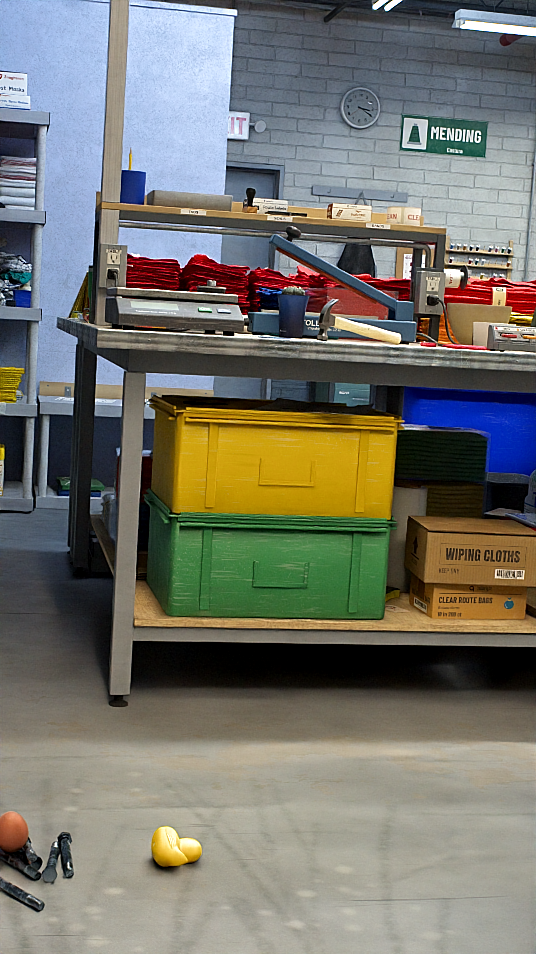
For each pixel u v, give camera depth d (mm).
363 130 10694
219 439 3427
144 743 3160
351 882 2449
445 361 3398
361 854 2581
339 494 3506
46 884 2362
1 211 6277
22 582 4882
